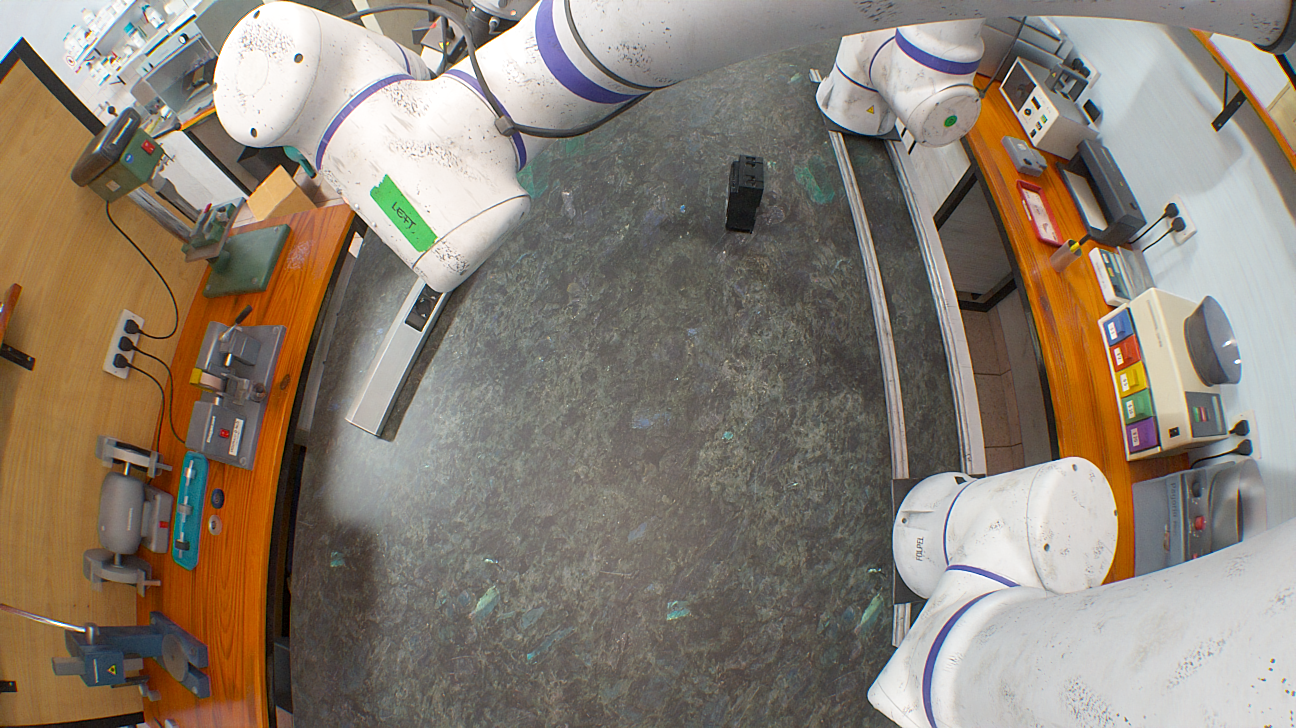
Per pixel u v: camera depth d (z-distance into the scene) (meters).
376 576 0.615
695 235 0.779
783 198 0.798
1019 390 1.324
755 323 0.715
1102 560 0.271
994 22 0.759
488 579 0.609
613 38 0.185
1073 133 0.736
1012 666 0.167
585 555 0.615
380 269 0.810
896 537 0.550
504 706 0.541
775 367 0.688
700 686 0.540
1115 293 0.645
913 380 0.664
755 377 0.685
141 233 0.652
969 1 0.083
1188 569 0.075
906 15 0.106
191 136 1.421
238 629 0.579
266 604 0.622
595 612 0.586
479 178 0.259
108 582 0.514
